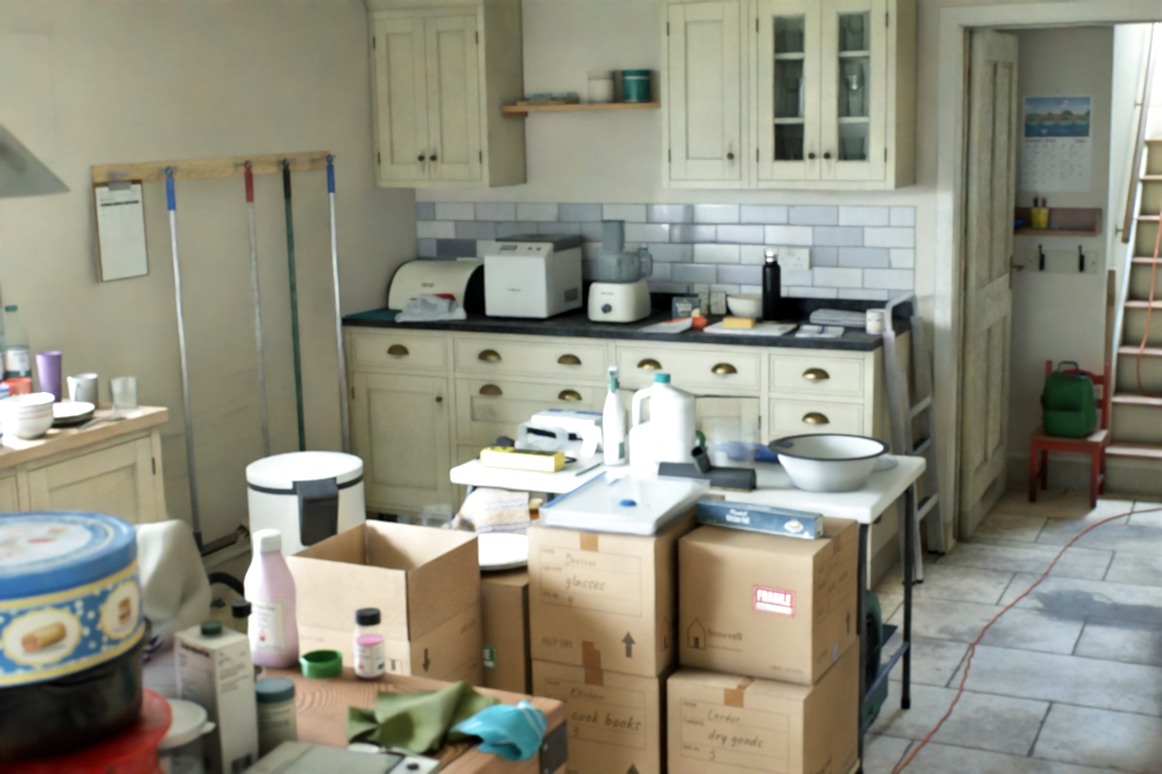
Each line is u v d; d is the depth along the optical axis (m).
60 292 4.740
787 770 3.399
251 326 5.628
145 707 1.613
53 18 4.639
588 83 6.025
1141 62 7.497
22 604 1.419
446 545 3.690
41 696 1.458
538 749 2.072
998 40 5.975
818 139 5.462
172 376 5.244
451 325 5.915
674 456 4.070
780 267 5.627
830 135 5.441
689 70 5.636
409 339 6.044
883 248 5.757
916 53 5.568
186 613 1.937
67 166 4.733
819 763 3.497
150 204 5.091
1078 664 4.658
